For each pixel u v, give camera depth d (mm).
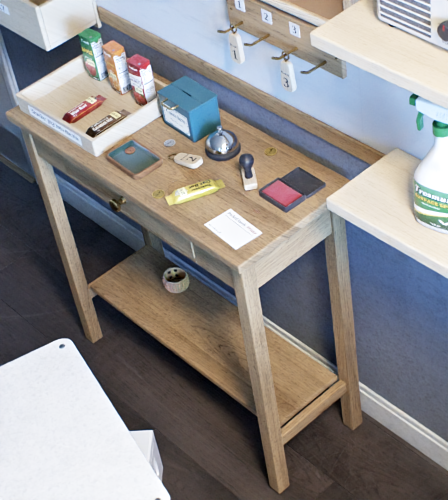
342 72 2300
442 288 2472
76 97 2806
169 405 3128
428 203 2091
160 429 3073
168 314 3093
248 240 2367
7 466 1937
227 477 2934
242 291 2408
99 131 2665
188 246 2494
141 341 3312
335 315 2721
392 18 1930
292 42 2370
